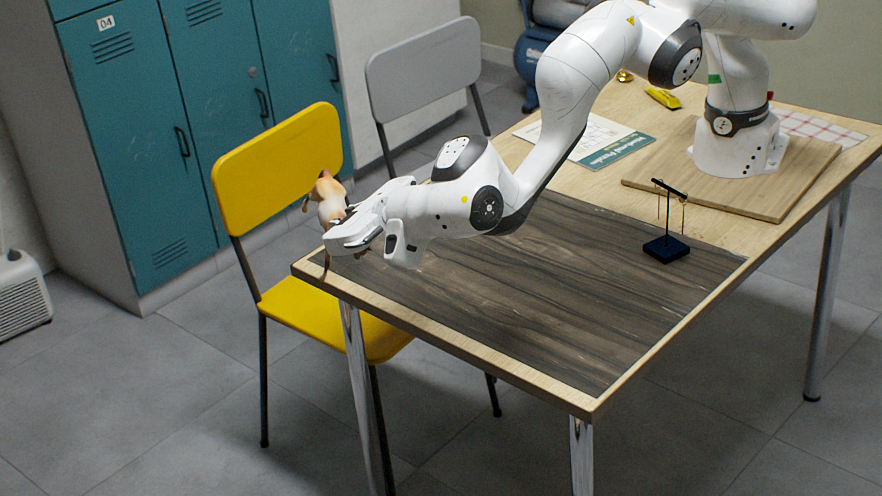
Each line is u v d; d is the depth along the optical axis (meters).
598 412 1.645
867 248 3.181
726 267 1.911
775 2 1.910
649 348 1.741
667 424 2.635
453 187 1.589
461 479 2.539
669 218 2.065
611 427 2.642
